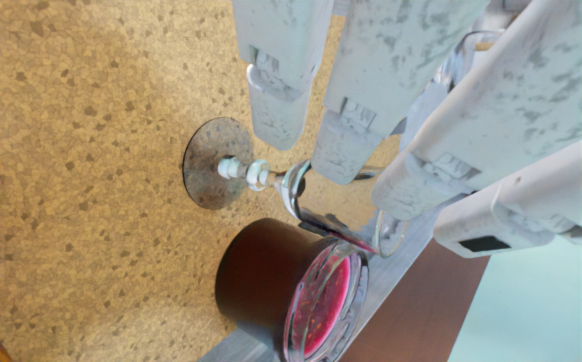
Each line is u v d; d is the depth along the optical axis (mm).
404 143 447
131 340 174
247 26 58
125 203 154
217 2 167
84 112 132
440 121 55
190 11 157
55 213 132
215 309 220
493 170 55
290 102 75
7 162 116
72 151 132
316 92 253
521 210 63
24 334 133
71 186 134
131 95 145
